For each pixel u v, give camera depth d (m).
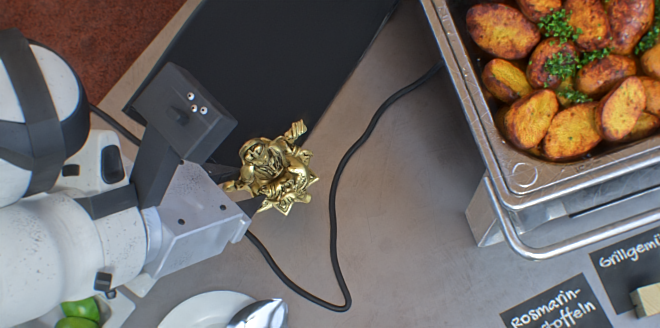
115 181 0.763
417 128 1.106
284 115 1.106
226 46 1.130
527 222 1.067
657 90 0.868
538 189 0.853
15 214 0.706
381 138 1.105
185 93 0.735
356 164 1.097
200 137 0.726
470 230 1.075
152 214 0.795
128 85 1.124
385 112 1.112
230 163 1.090
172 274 1.065
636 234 1.072
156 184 0.773
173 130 0.734
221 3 1.142
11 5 2.113
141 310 1.055
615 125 0.856
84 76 2.067
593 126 0.877
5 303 0.675
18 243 0.686
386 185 1.090
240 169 0.949
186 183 0.855
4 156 0.645
